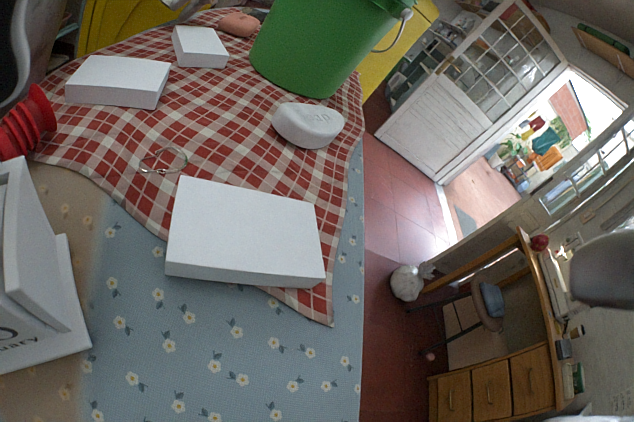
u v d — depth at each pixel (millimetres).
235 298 161
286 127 244
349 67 322
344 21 246
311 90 334
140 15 634
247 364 142
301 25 254
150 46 235
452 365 1416
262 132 258
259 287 171
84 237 118
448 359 1465
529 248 1087
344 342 185
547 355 771
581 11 1006
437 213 2374
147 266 137
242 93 277
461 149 2381
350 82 485
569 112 4688
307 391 151
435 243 2069
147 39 239
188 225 142
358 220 266
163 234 152
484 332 1329
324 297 196
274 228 176
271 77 314
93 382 83
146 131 181
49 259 80
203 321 141
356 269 230
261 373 143
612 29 754
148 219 150
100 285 113
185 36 248
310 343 171
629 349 584
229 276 152
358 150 343
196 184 159
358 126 382
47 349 70
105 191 140
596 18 865
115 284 120
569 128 5043
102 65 156
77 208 122
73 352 82
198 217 149
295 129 246
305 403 145
